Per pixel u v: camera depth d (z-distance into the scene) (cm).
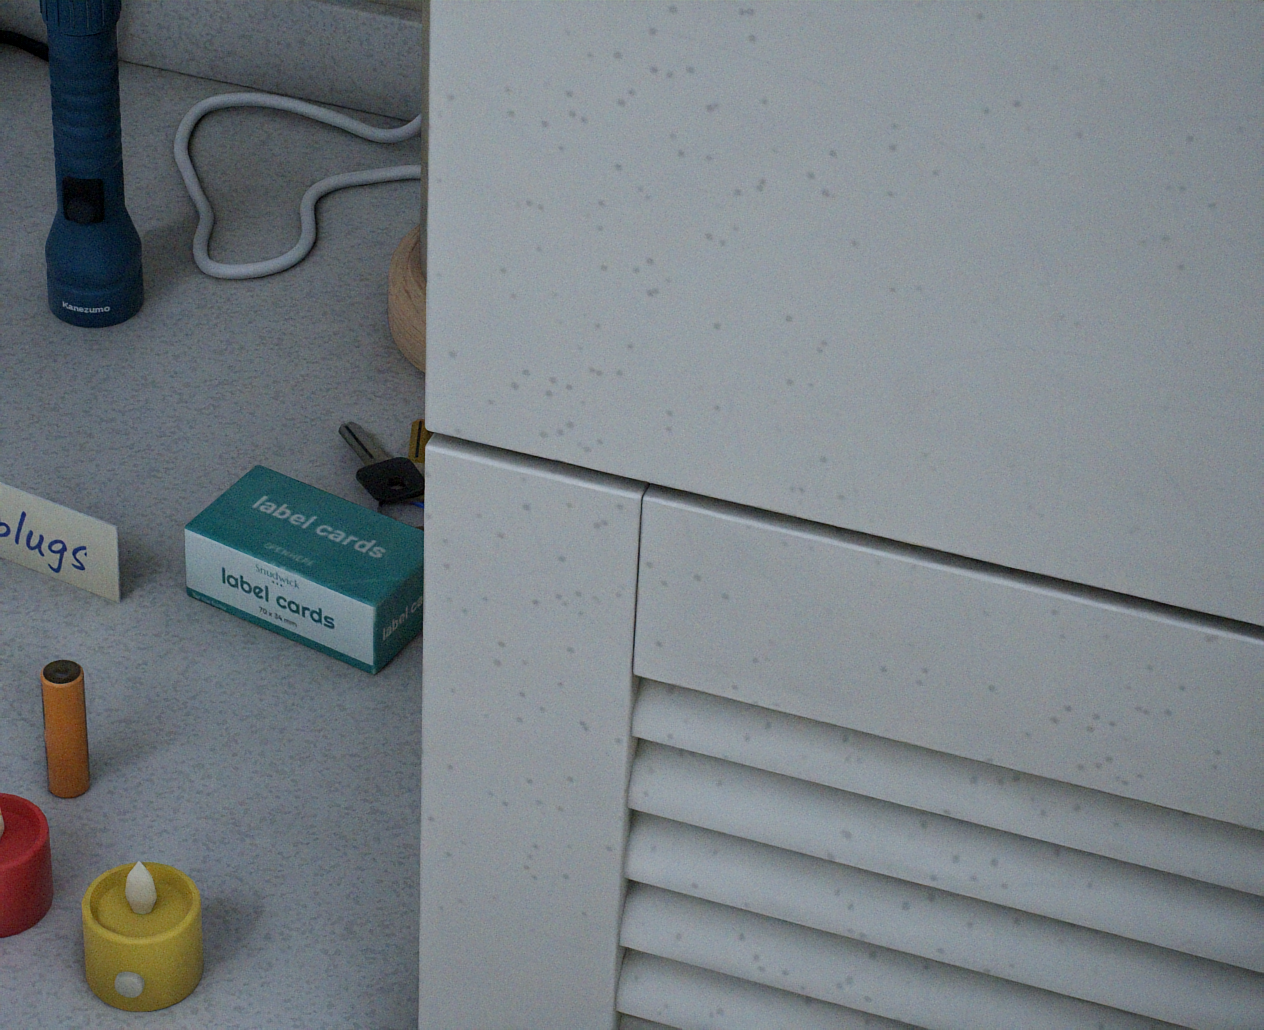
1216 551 86.6
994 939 96.6
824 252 85.7
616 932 100.7
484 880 101.3
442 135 87.7
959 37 81.3
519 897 101.2
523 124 86.7
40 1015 110.5
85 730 117.6
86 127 136.7
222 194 149.6
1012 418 86.5
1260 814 90.5
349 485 133.3
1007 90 81.6
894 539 89.8
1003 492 87.8
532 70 85.8
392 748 121.2
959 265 84.6
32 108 154.9
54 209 148.3
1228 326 83.0
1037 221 83.2
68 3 133.3
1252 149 80.3
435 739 98.9
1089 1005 97.3
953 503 88.5
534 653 95.9
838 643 92.2
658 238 87.2
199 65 156.9
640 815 99.2
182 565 129.1
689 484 91.0
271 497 127.2
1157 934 94.2
